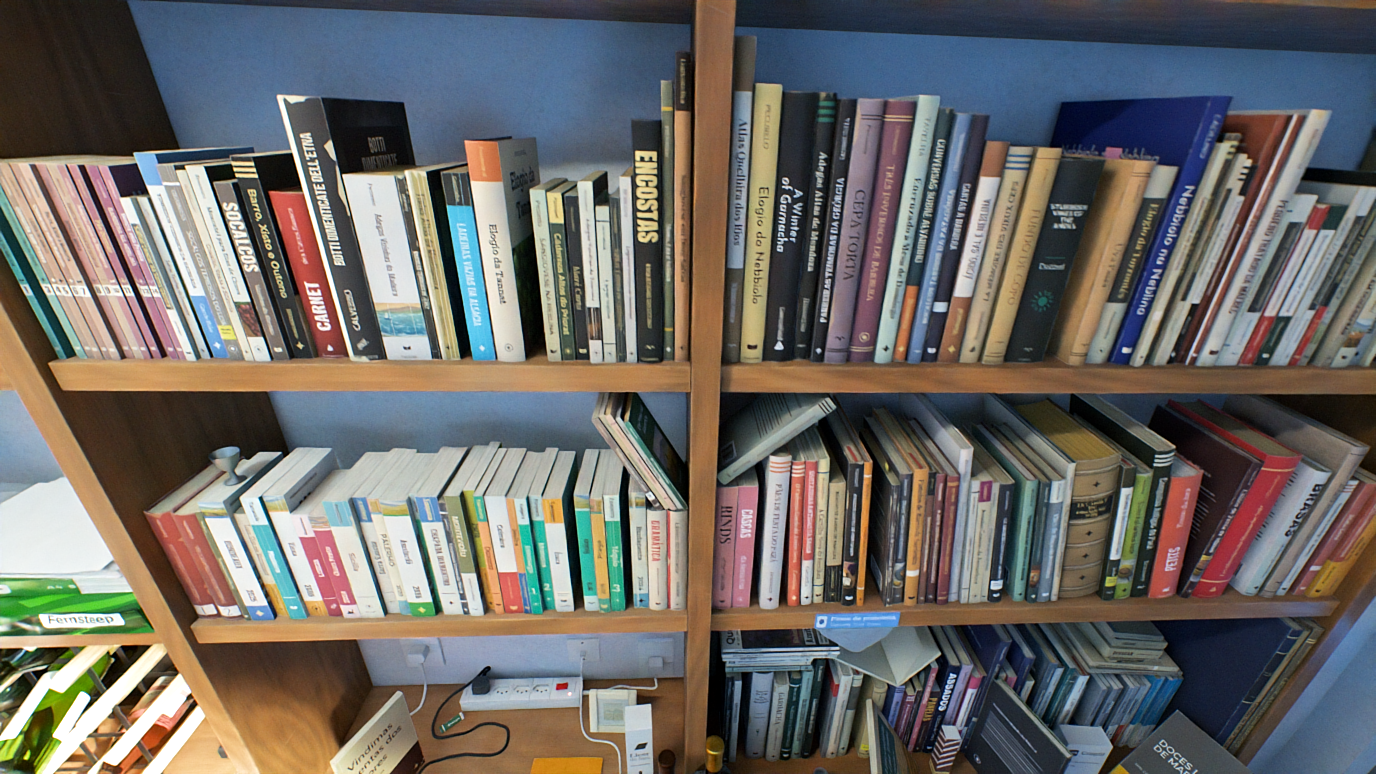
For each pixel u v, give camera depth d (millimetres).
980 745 1147
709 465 722
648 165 577
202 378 644
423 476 789
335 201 578
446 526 769
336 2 687
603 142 822
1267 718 1039
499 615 845
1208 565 892
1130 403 1075
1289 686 1001
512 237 618
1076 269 697
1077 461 790
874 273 648
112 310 619
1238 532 858
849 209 611
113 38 700
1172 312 691
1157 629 1123
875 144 584
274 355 648
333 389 659
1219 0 533
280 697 998
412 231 600
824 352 696
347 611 826
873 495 875
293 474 781
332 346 653
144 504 742
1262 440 844
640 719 1027
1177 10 578
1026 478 798
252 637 826
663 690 1315
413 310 638
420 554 788
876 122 573
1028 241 638
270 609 817
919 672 1128
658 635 1284
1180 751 1083
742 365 679
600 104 800
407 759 1104
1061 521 830
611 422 713
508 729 1215
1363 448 797
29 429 974
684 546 810
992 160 599
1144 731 1203
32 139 612
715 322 636
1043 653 1113
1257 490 825
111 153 698
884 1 581
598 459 847
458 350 664
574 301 646
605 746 1194
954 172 600
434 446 1033
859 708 1181
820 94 570
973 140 591
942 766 1143
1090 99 833
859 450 790
